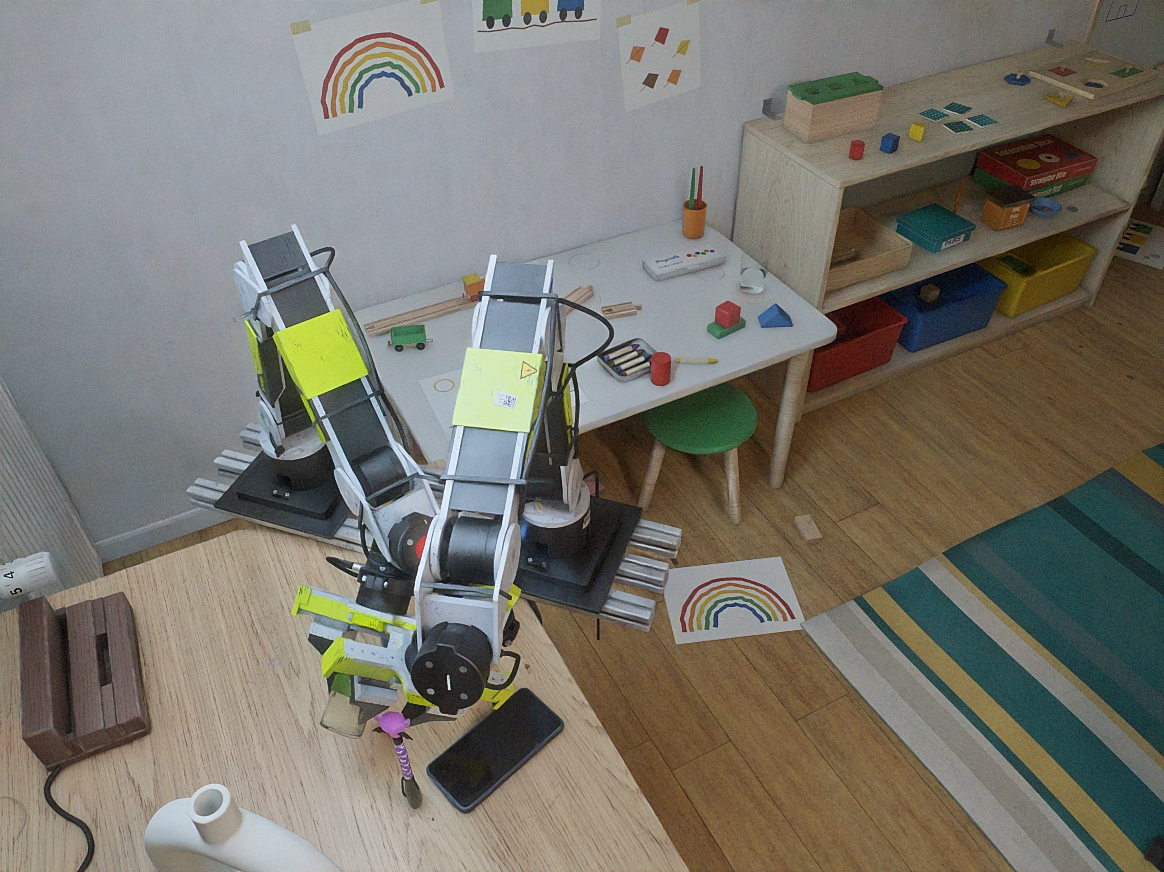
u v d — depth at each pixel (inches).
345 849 38.05
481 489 31.33
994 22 100.49
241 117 70.02
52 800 39.58
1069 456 96.40
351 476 37.62
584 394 74.25
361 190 78.02
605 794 39.61
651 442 99.06
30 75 62.12
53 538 65.84
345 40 70.15
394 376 76.43
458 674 29.45
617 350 78.15
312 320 37.47
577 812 39.04
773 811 68.87
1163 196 131.96
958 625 80.64
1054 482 93.64
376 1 69.57
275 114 71.05
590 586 46.12
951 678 76.67
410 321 81.44
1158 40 114.55
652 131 88.18
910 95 95.65
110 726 40.65
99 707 41.18
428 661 29.43
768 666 78.17
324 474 50.64
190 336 78.68
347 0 68.58
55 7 60.53
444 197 82.05
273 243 37.10
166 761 41.08
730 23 85.09
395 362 77.83
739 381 106.47
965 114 91.98
